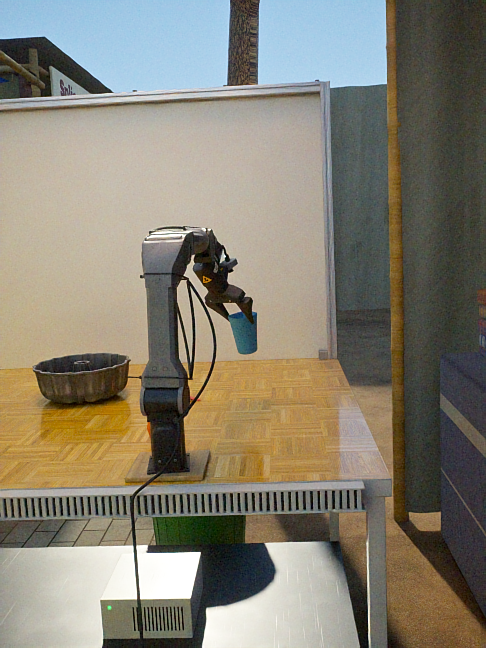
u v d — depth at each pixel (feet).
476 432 7.271
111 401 6.025
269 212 7.340
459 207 9.123
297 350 7.542
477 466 7.281
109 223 7.436
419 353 9.397
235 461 4.340
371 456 4.316
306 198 7.301
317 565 7.169
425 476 9.620
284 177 7.280
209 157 7.286
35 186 7.415
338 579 6.868
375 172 32.395
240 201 7.337
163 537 8.621
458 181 9.072
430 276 9.216
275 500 3.892
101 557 7.565
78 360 6.564
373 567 4.051
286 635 5.970
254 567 7.189
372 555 4.040
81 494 3.934
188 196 7.355
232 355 7.584
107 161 7.341
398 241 9.232
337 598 6.521
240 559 7.376
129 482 4.057
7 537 9.899
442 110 8.906
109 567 7.330
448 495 8.640
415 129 9.012
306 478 3.995
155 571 6.438
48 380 5.878
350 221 32.827
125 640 6.004
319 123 7.183
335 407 5.495
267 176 7.286
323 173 7.159
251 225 7.369
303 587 6.747
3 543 9.710
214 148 7.270
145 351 7.623
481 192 9.056
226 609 6.421
